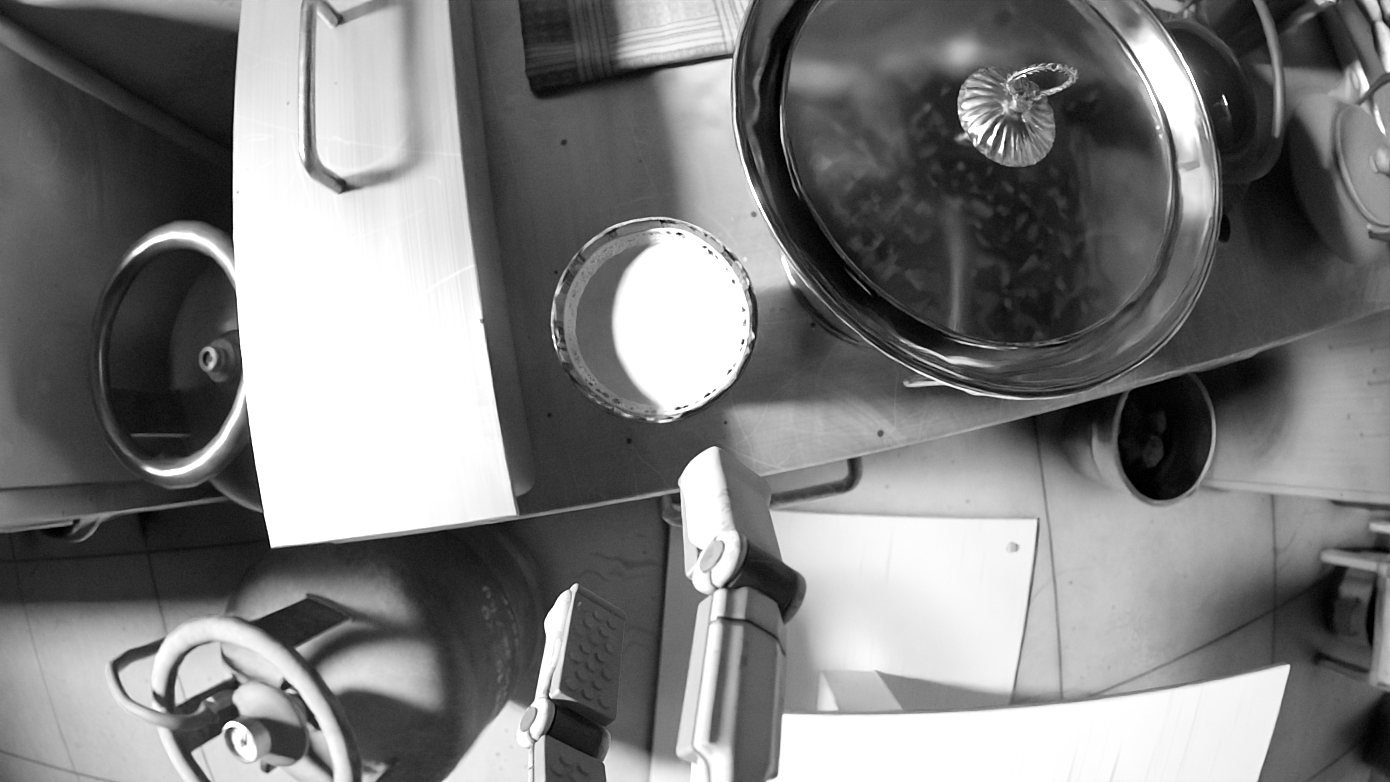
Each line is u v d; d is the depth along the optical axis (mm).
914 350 241
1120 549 1201
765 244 446
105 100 734
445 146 372
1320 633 1146
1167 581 1187
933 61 245
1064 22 248
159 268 860
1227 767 438
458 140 372
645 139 455
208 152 1007
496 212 455
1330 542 1164
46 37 597
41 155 609
